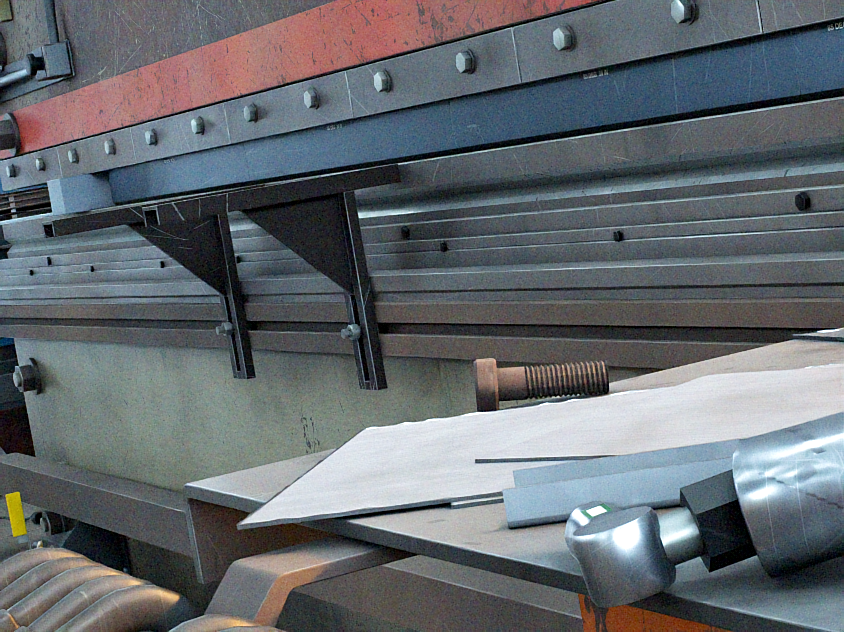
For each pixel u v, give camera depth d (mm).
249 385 4103
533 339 2860
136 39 4457
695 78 2638
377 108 3436
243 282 3829
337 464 835
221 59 4019
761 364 942
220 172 4232
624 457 679
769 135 2440
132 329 4492
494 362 931
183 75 4226
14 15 5269
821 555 516
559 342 2795
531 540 632
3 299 5464
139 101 4504
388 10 3321
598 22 2767
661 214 2635
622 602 525
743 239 2465
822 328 2302
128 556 5097
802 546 514
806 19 2364
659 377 957
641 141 2694
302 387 3851
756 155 2492
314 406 3815
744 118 2479
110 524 4741
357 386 3618
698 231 2549
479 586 3067
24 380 5526
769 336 2396
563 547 614
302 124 3731
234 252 4038
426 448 838
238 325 3843
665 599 535
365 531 707
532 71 2951
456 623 3135
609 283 2648
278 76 3779
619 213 2726
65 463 5430
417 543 670
